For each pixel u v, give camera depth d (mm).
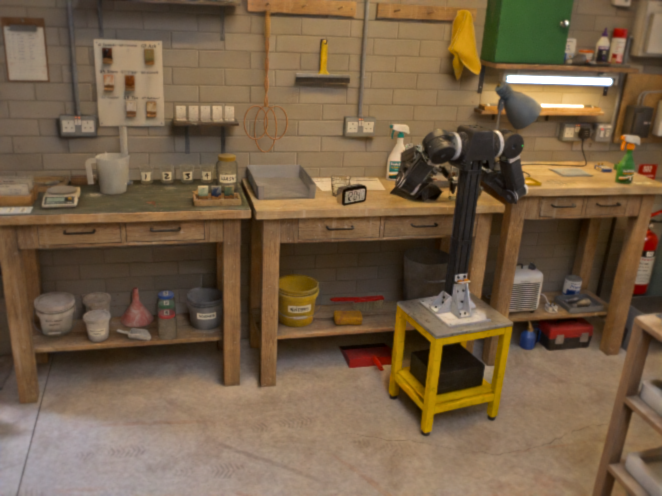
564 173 3250
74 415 2787
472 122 3335
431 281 3149
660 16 3240
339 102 3139
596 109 3385
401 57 3131
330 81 3051
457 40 3036
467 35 3034
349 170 3273
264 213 2721
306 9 2934
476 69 3083
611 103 3481
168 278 3254
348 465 2585
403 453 2670
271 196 2895
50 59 2782
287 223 2802
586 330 3517
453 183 2890
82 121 2859
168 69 2907
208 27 2884
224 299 2888
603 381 3256
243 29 2921
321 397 3007
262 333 2957
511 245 3108
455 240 2689
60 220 2555
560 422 2920
